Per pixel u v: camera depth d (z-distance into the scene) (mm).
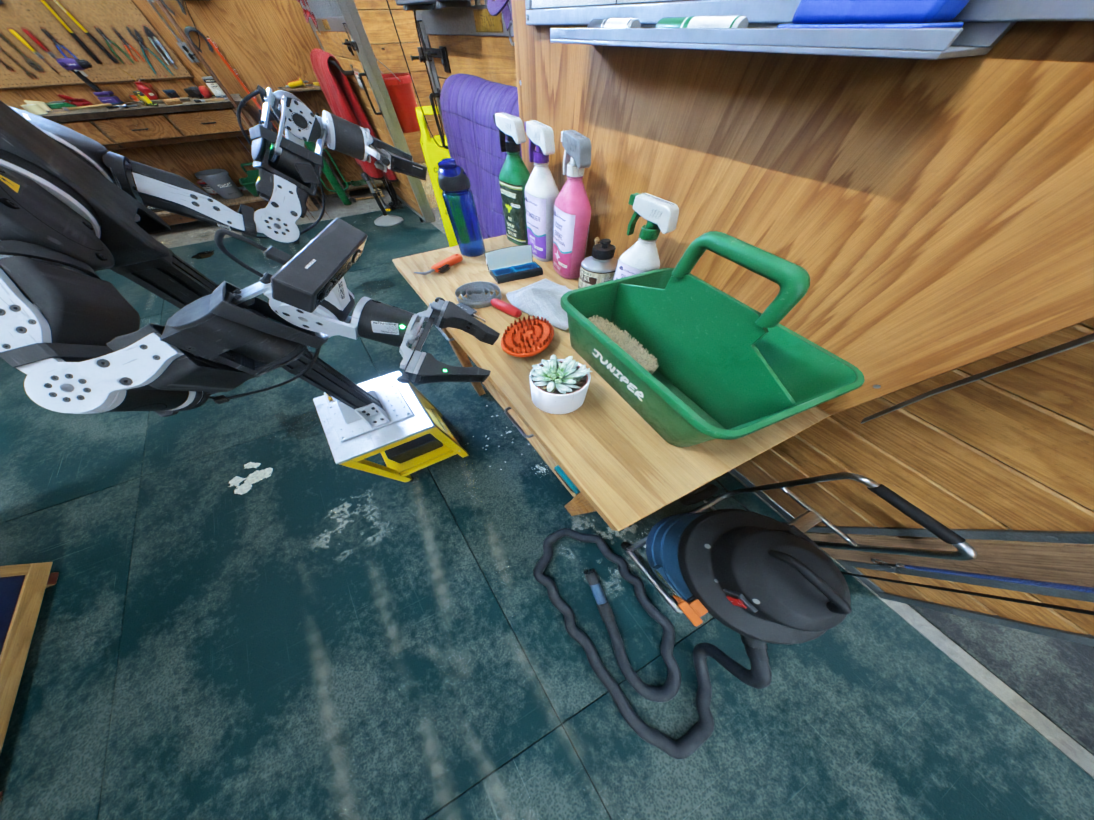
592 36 360
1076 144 204
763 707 820
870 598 968
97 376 234
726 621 616
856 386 335
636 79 405
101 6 1962
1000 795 722
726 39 269
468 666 882
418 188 2555
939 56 194
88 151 357
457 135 1049
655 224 445
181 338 238
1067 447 478
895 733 787
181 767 771
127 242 332
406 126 2279
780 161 334
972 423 553
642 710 820
